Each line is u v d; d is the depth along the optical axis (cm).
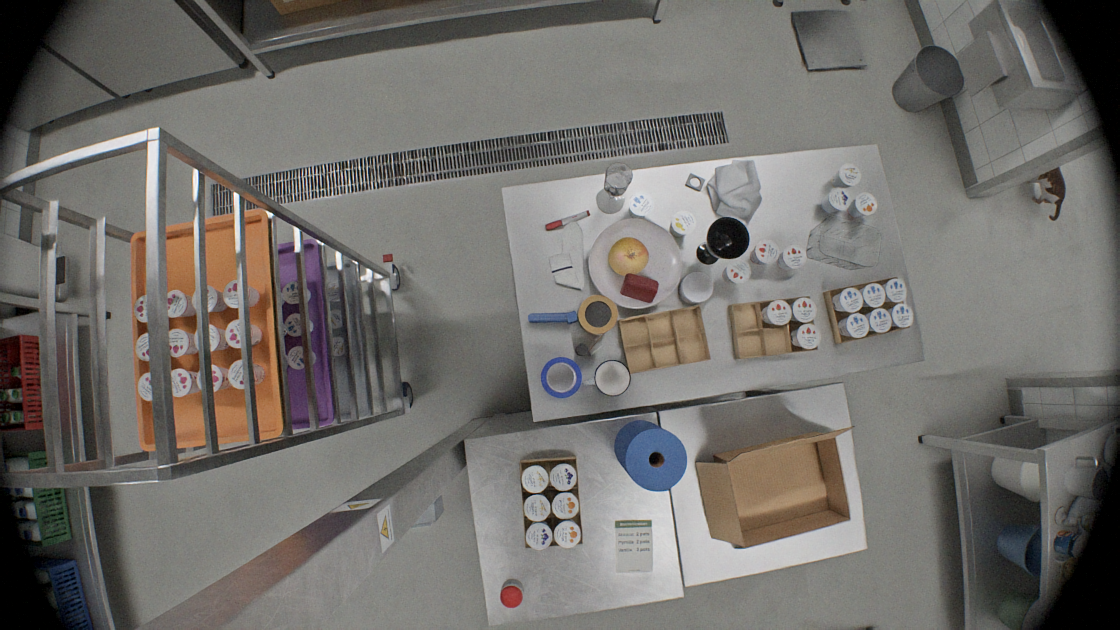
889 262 146.9
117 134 241.0
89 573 191.0
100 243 111.7
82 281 231.7
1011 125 203.7
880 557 218.6
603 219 147.8
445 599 216.0
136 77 217.8
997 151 215.2
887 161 240.9
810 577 217.6
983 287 233.8
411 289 232.0
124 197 236.9
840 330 142.3
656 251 145.8
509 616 134.7
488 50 246.2
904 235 236.5
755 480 138.9
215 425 92.0
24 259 201.2
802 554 136.9
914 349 143.8
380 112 242.1
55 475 74.3
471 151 240.5
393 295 231.6
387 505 78.6
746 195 141.5
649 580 136.0
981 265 235.1
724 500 130.9
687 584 135.9
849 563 218.3
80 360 227.0
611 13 249.1
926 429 225.6
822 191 149.3
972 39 214.2
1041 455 151.6
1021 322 231.8
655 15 241.7
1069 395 190.4
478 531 137.4
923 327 231.2
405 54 245.8
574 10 249.1
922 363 229.2
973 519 196.4
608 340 143.7
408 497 89.9
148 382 115.7
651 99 243.5
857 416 226.2
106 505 218.8
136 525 218.0
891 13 251.4
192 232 126.8
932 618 214.8
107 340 228.3
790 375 142.8
